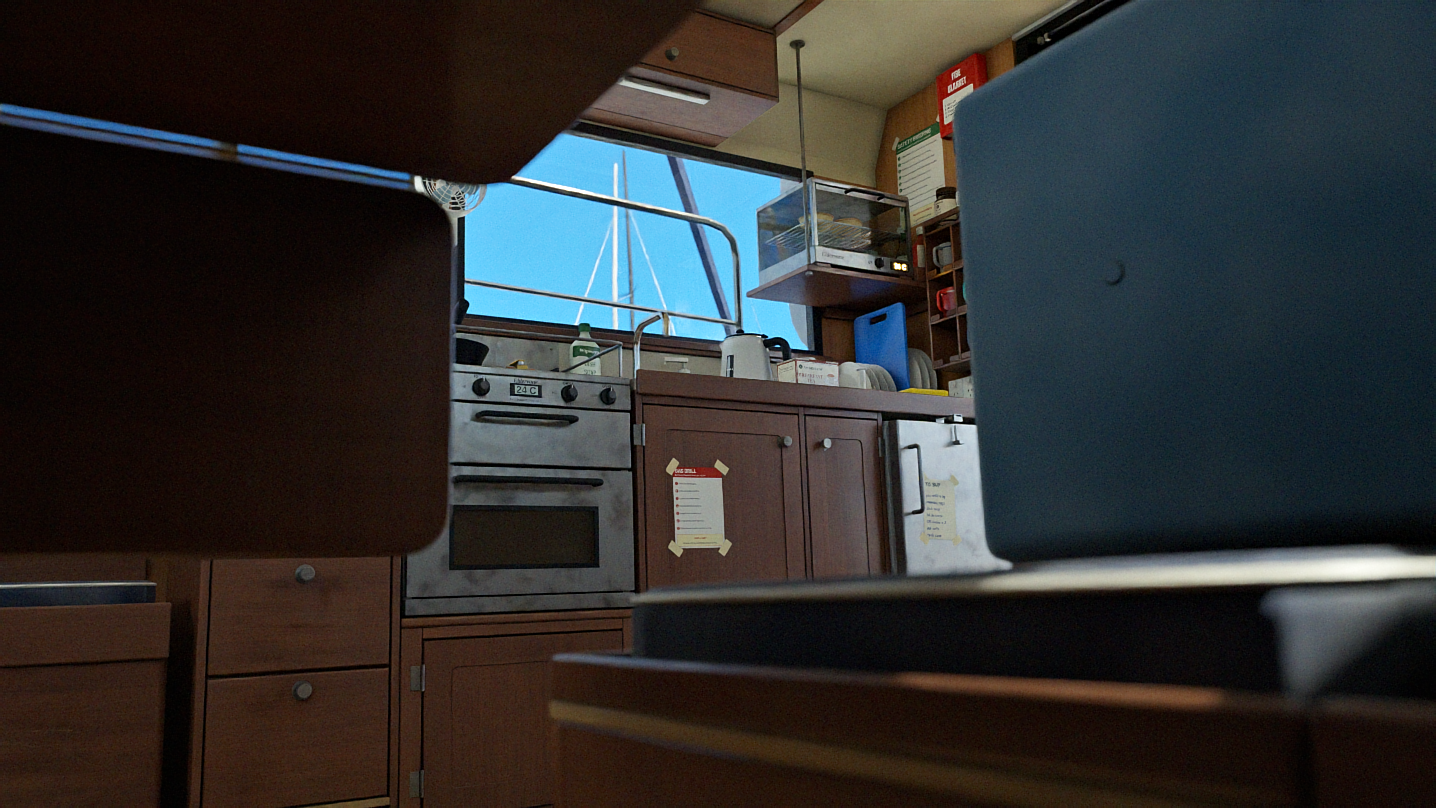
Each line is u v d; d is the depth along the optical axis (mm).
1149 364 805
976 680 409
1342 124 693
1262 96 741
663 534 2333
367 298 689
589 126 3061
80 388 600
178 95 586
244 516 635
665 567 2322
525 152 676
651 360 2944
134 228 624
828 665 511
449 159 682
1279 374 719
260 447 645
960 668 438
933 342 3174
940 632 449
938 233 3198
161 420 619
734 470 2457
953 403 2832
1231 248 754
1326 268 696
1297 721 301
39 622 1730
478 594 2103
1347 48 693
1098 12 2919
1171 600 369
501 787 2062
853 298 3299
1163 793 335
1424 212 648
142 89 577
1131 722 342
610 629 2346
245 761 1844
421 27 526
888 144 3568
